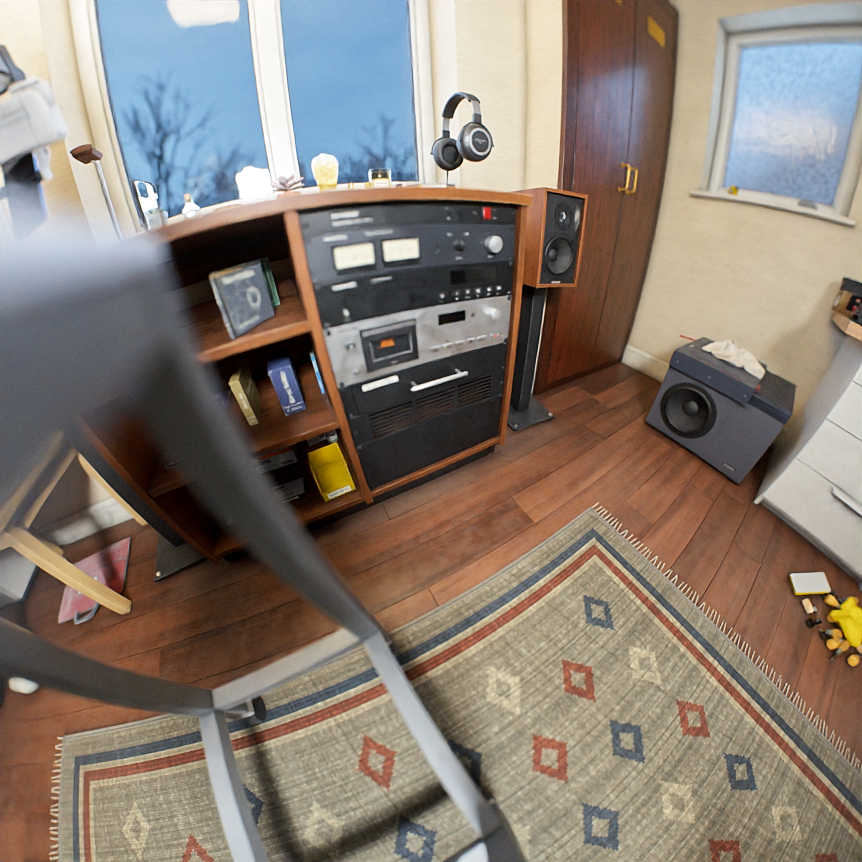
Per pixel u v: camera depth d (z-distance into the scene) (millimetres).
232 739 361
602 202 922
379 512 891
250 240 625
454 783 244
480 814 208
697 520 754
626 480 931
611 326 1435
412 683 500
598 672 478
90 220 380
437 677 509
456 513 878
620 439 1110
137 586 613
